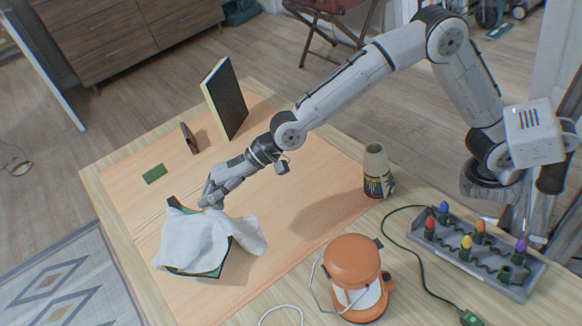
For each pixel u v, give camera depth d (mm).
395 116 2486
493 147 1075
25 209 2613
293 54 3346
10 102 3876
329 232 1035
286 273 977
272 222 1100
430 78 2692
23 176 2898
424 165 2143
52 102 3676
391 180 1052
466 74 907
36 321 1950
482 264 881
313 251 1004
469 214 986
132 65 3885
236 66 3410
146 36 3512
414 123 2401
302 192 1157
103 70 3434
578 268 1248
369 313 826
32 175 2883
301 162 1250
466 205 1904
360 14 2987
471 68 902
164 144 1481
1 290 2143
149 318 969
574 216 831
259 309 924
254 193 1196
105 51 3377
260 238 1055
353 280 745
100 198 1338
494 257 887
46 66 3605
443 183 2028
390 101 2605
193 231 1034
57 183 2746
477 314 812
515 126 739
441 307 838
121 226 1219
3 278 2202
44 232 2412
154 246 1130
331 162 1221
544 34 1915
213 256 1016
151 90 3428
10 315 2010
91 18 3210
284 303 921
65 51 3208
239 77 3262
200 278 1019
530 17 2970
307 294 925
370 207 1065
